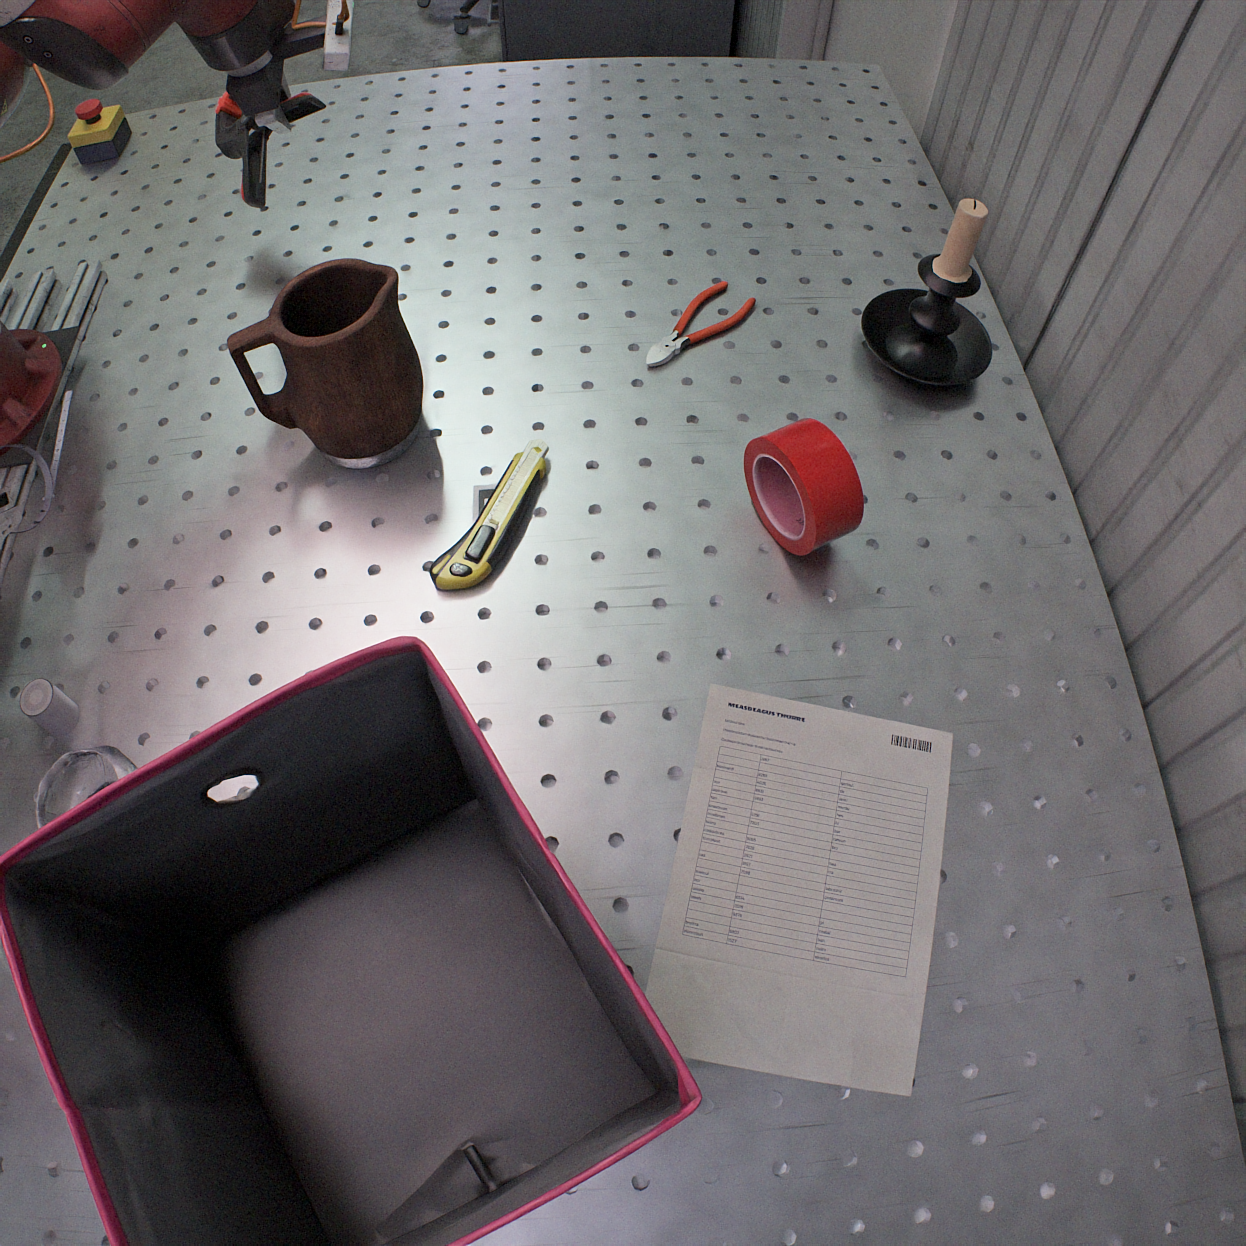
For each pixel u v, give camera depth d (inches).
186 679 29.95
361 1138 23.20
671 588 31.88
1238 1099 25.49
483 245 40.01
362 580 31.83
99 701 29.48
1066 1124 23.84
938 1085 24.52
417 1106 23.74
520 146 43.82
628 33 88.69
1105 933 26.51
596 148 43.76
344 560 32.19
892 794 28.61
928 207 42.32
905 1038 25.16
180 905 22.47
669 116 45.36
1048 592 32.15
